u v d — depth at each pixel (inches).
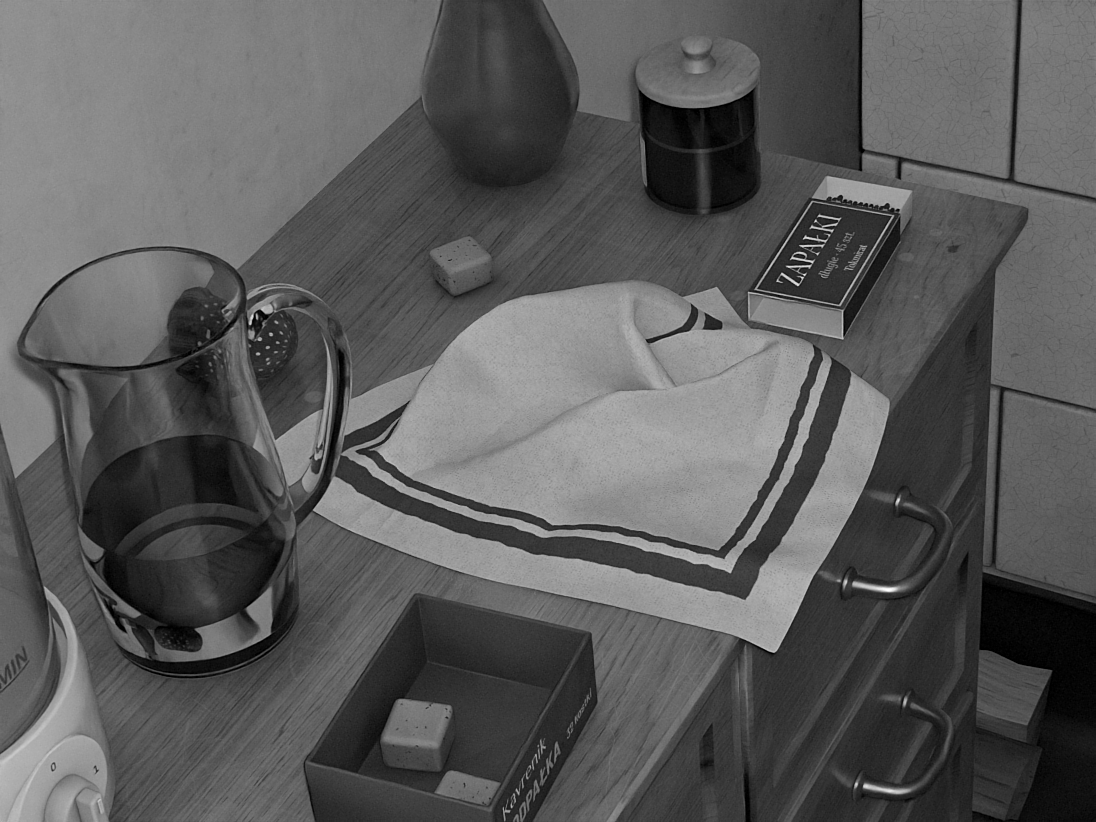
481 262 62.28
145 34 59.74
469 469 56.59
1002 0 85.21
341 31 67.59
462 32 63.79
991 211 63.81
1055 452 95.62
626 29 83.61
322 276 63.69
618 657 51.69
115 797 49.55
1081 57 84.97
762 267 62.57
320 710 51.09
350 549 55.06
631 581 53.40
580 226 64.65
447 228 65.04
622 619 52.61
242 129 64.45
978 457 66.93
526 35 63.84
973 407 65.32
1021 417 95.43
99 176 59.48
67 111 57.78
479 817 46.10
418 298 62.59
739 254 63.10
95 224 59.80
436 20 72.06
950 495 65.61
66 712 46.12
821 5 99.18
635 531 54.17
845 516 54.76
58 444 58.88
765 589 52.88
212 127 63.21
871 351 59.44
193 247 63.76
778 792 58.27
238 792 49.41
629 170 66.63
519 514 55.19
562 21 79.24
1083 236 89.20
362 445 57.75
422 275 63.39
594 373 58.04
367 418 58.71
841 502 55.11
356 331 61.65
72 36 57.27
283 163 66.60
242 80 63.90
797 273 60.73
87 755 46.77
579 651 49.06
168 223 62.51
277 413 59.22
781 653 56.58
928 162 90.67
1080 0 83.72
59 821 45.83
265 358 59.13
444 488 56.37
